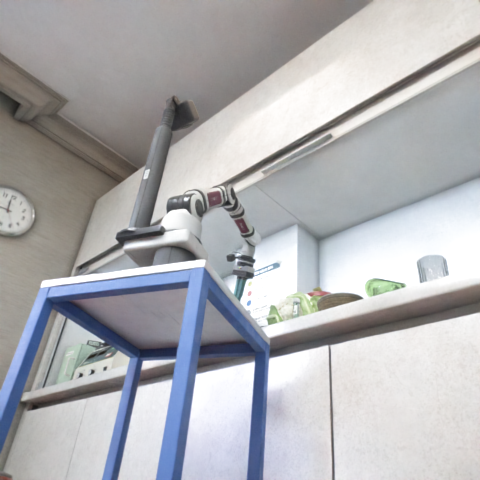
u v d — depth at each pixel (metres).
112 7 2.093
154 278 0.808
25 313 2.222
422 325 0.910
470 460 0.742
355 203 1.831
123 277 0.840
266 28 2.109
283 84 1.796
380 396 0.902
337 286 1.869
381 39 1.473
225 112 2.056
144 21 2.136
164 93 2.477
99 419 1.584
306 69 1.724
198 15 2.087
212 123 2.100
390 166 1.639
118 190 2.576
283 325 1.137
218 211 1.962
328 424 0.953
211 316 0.951
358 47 1.545
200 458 1.163
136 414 1.446
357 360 0.977
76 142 2.778
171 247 1.031
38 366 2.182
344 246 1.947
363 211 1.869
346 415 0.934
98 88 2.490
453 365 0.831
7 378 0.803
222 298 0.836
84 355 2.154
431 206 1.729
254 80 2.354
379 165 1.640
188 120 1.391
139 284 0.814
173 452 0.612
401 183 1.708
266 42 2.168
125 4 2.075
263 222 1.998
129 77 2.410
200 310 0.740
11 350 2.116
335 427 0.939
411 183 1.703
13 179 2.418
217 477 1.095
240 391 1.175
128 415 1.079
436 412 0.814
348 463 0.883
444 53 1.236
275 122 1.699
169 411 0.649
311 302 1.270
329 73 1.597
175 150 2.261
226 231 2.084
